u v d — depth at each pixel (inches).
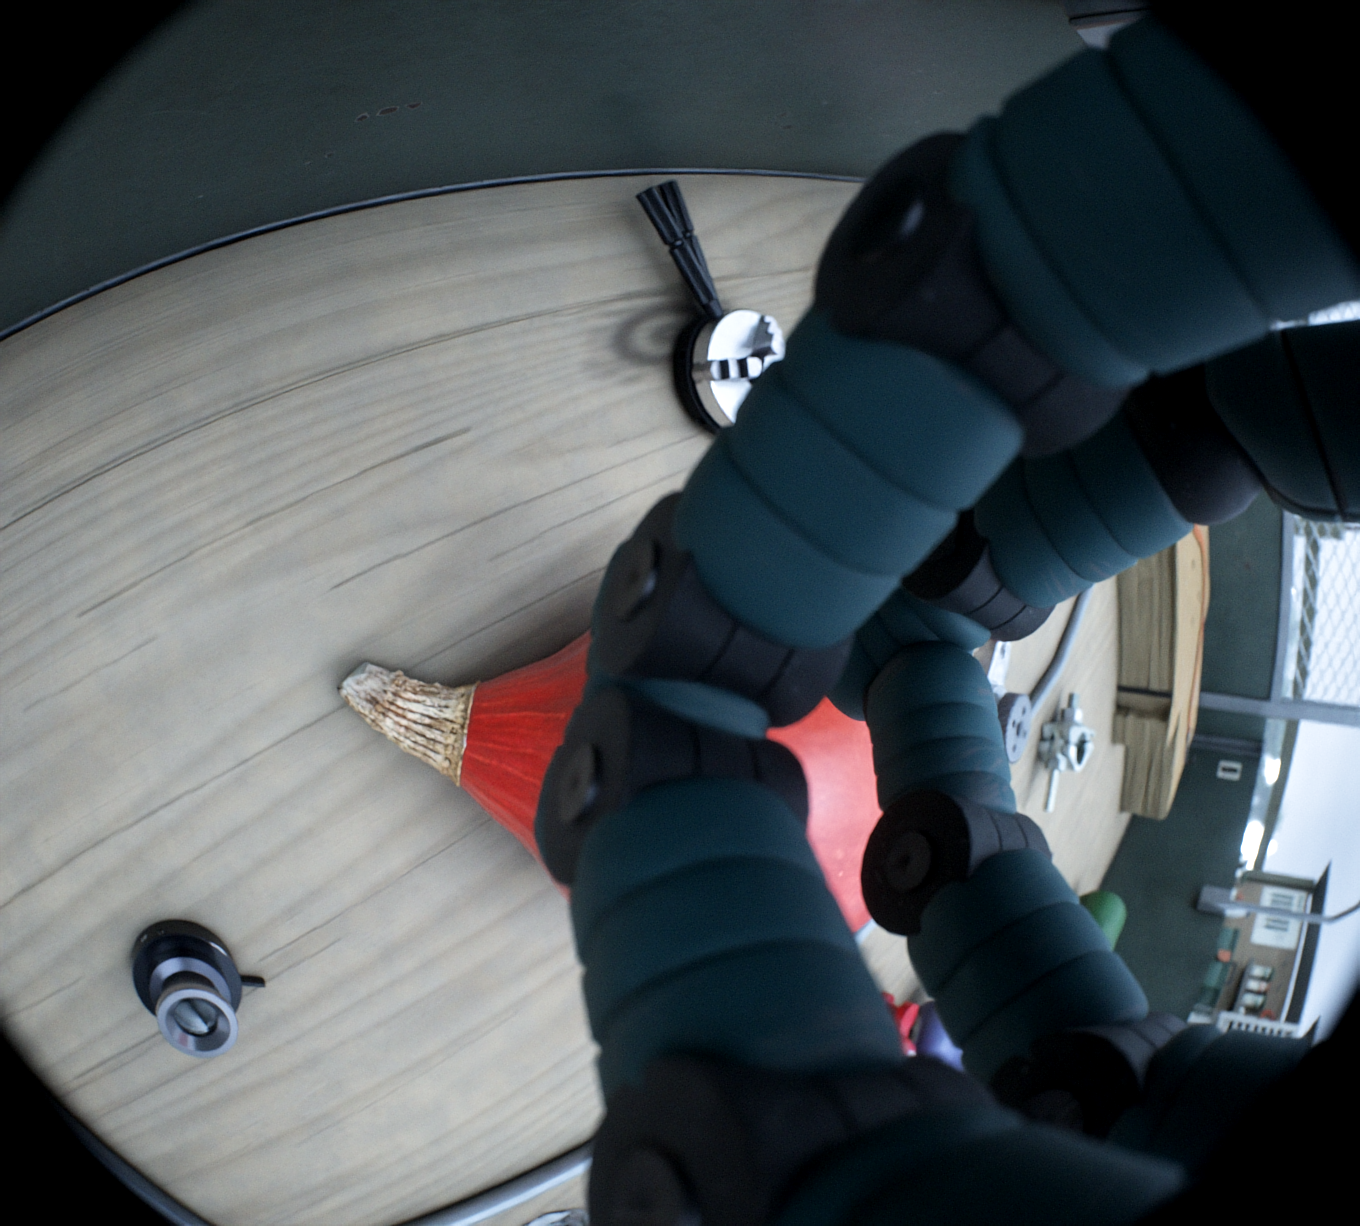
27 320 5.74
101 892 7.10
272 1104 8.67
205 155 4.93
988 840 2.55
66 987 6.42
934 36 6.58
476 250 10.33
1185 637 37.59
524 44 5.48
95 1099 6.31
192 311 7.53
